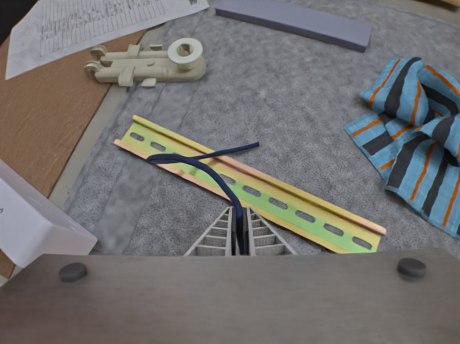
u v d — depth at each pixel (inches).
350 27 11.66
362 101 10.55
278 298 1.99
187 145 9.93
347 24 11.74
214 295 2.05
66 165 10.27
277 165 9.65
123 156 10.09
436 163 9.02
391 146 9.67
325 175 9.42
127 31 12.83
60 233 6.91
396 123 9.93
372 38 11.90
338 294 2.00
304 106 10.57
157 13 13.22
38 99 11.52
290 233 8.71
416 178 8.78
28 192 8.07
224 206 9.16
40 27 13.56
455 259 2.31
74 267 2.30
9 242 6.26
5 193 6.82
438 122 8.49
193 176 9.30
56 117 11.05
